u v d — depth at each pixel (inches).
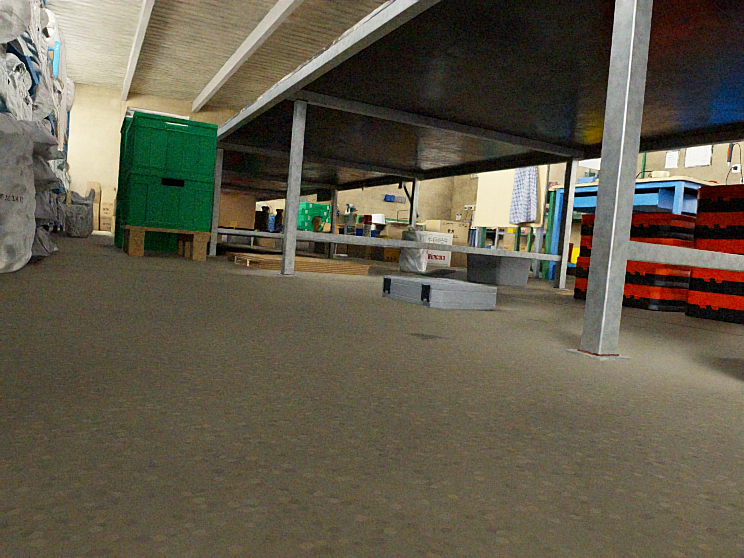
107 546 9.43
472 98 83.66
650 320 63.85
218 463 13.43
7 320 29.45
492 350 33.59
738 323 69.67
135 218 109.76
